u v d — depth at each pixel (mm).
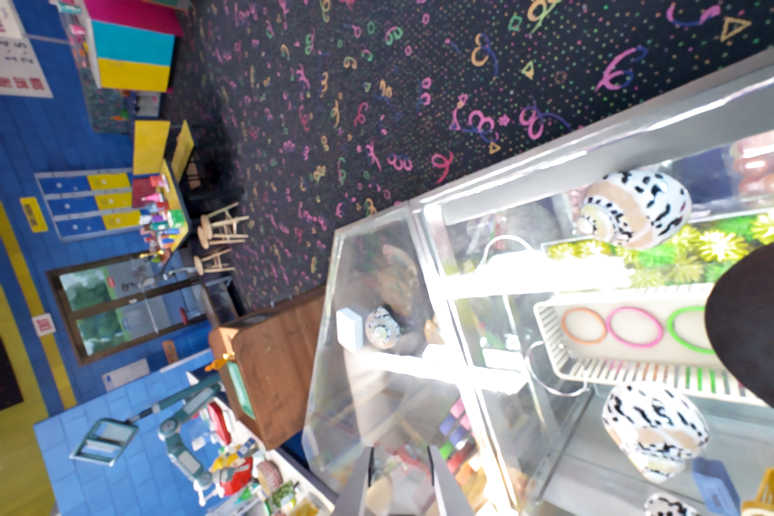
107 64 4061
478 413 583
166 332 6555
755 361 286
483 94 1414
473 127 1488
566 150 379
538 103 1262
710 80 282
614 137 343
